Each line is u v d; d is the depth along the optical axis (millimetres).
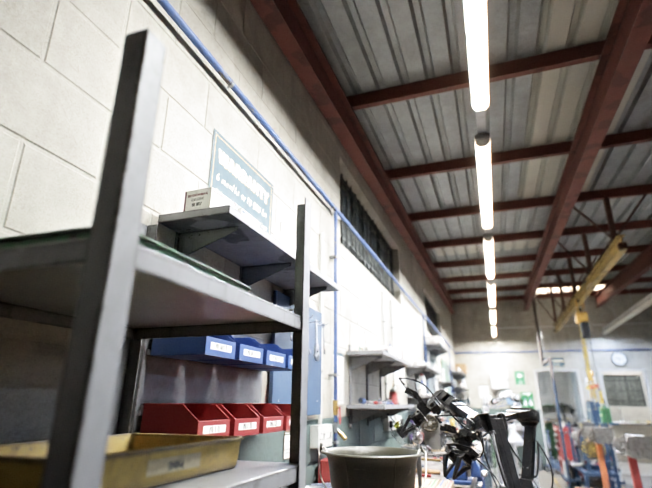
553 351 10510
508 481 1347
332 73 2953
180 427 1139
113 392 497
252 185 1947
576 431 8055
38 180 1004
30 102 1006
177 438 956
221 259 1664
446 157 4364
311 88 2714
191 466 759
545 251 6508
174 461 722
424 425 3959
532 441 1864
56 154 1053
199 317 1040
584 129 3604
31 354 949
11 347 912
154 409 1179
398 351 3687
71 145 1095
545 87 3297
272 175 2161
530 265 8372
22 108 987
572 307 7678
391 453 1559
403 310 5149
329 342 2684
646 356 9940
